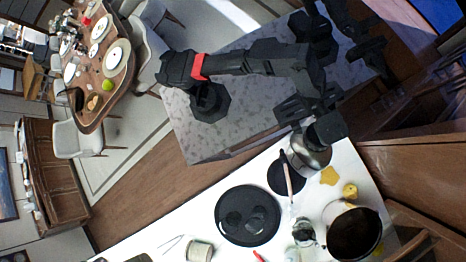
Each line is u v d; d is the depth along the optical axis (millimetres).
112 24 1405
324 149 363
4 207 1609
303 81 246
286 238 693
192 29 1904
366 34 325
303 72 231
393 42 678
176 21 1773
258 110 774
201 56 373
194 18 1895
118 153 2331
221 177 1771
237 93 810
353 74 605
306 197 668
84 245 2432
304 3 496
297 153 447
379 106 782
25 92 1955
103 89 1393
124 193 2292
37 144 2292
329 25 519
